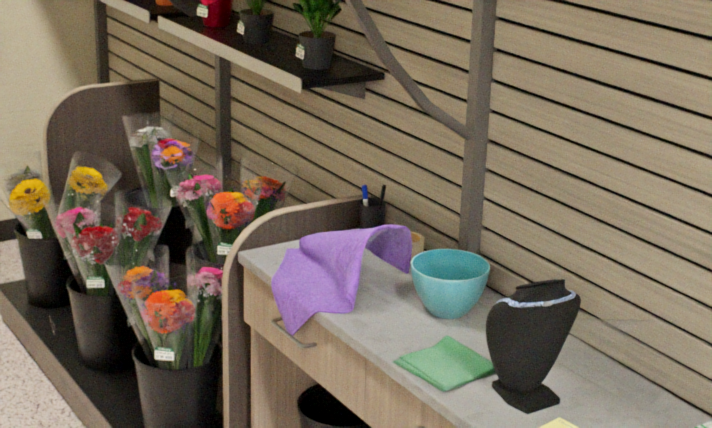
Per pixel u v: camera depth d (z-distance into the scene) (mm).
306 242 2938
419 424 2395
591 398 2333
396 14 3065
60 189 4285
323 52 3133
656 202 2379
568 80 2544
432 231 3081
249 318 3018
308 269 2886
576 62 2514
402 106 3112
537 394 2311
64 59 4972
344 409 3235
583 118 2523
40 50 4901
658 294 2415
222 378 3412
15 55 4847
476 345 2536
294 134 3644
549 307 2226
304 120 3575
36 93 4946
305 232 3137
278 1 3597
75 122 4241
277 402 3176
